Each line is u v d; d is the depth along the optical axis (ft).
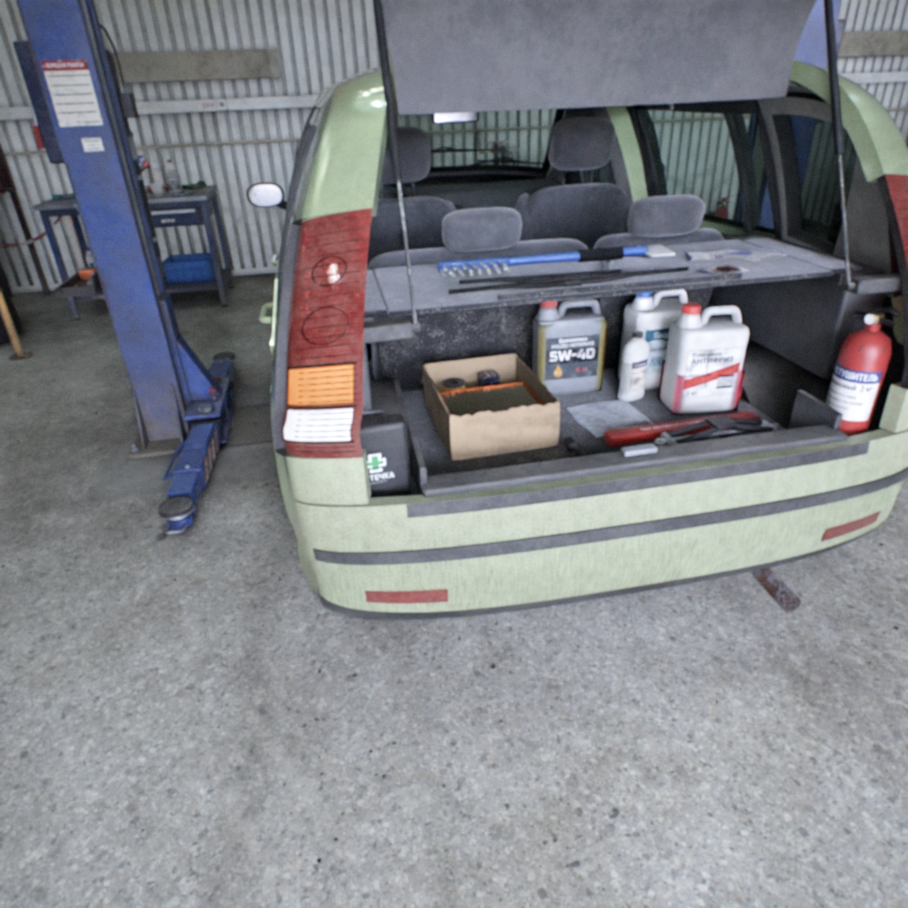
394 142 4.282
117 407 11.427
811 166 21.583
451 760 5.158
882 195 4.781
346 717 5.550
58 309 17.129
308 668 6.042
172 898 4.336
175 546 7.780
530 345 6.900
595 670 5.901
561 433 5.845
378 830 4.687
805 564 7.082
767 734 5.261
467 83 4.725
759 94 5.128
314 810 4.836
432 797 4.892
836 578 6.867
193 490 8.206
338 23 17.282
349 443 4.360
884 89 20.901
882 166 4.703
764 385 6.374
